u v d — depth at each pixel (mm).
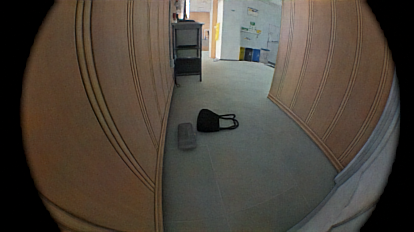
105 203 103
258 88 1479
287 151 610
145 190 289
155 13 467
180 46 1334
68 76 71
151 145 455
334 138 473
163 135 677
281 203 352
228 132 762
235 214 342
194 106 1022
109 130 184
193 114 920
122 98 251
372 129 170
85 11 58
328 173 407
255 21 3136
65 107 69
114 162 178
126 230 112
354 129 313
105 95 175
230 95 1239
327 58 466
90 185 88
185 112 939
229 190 438
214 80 1642
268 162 557
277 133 753
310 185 387
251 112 974
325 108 556
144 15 326
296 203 330
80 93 102
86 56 103
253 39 3528
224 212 352
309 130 709
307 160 529
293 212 297
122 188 176
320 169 450
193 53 1729
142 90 405
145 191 286
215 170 528
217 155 606
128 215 149
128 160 243
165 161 551
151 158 425
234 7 2400
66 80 68
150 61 504
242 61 3523
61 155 50
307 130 729
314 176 424
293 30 688
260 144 671
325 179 382
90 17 78
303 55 676
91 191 85
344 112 396
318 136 621
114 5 128
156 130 567
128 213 153
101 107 162
